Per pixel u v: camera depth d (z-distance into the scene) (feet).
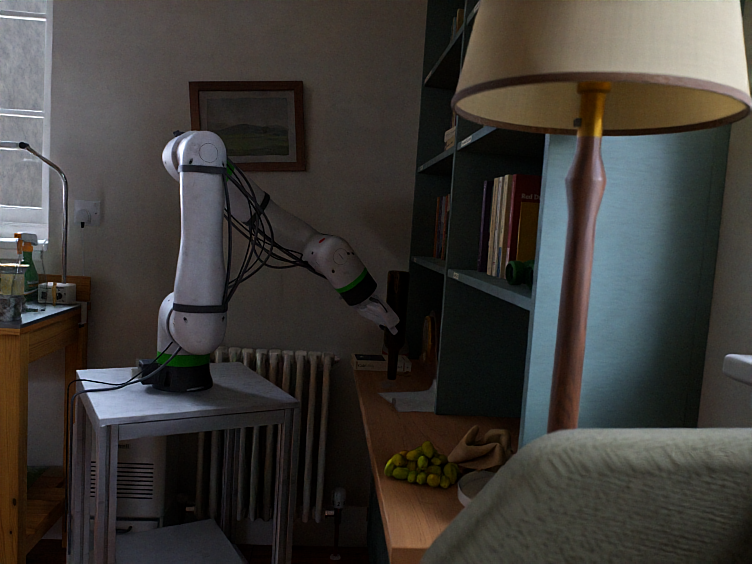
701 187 2.840
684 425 2.943
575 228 2.254
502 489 1.631
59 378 7.326
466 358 4.995
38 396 7.326
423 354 6.302
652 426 2.930
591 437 1.628
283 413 5.291
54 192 7.126
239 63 7.156
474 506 1.678
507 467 1.682
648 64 1.771
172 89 7.124
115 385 5.434
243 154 7.219
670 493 1.569
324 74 7.243
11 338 5.573
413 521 3.147
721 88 1.815
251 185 5.555
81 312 6.895
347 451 7.687
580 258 2.252
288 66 7.203
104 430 4.577
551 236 2.805
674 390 2.922
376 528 6.581
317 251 5.563
